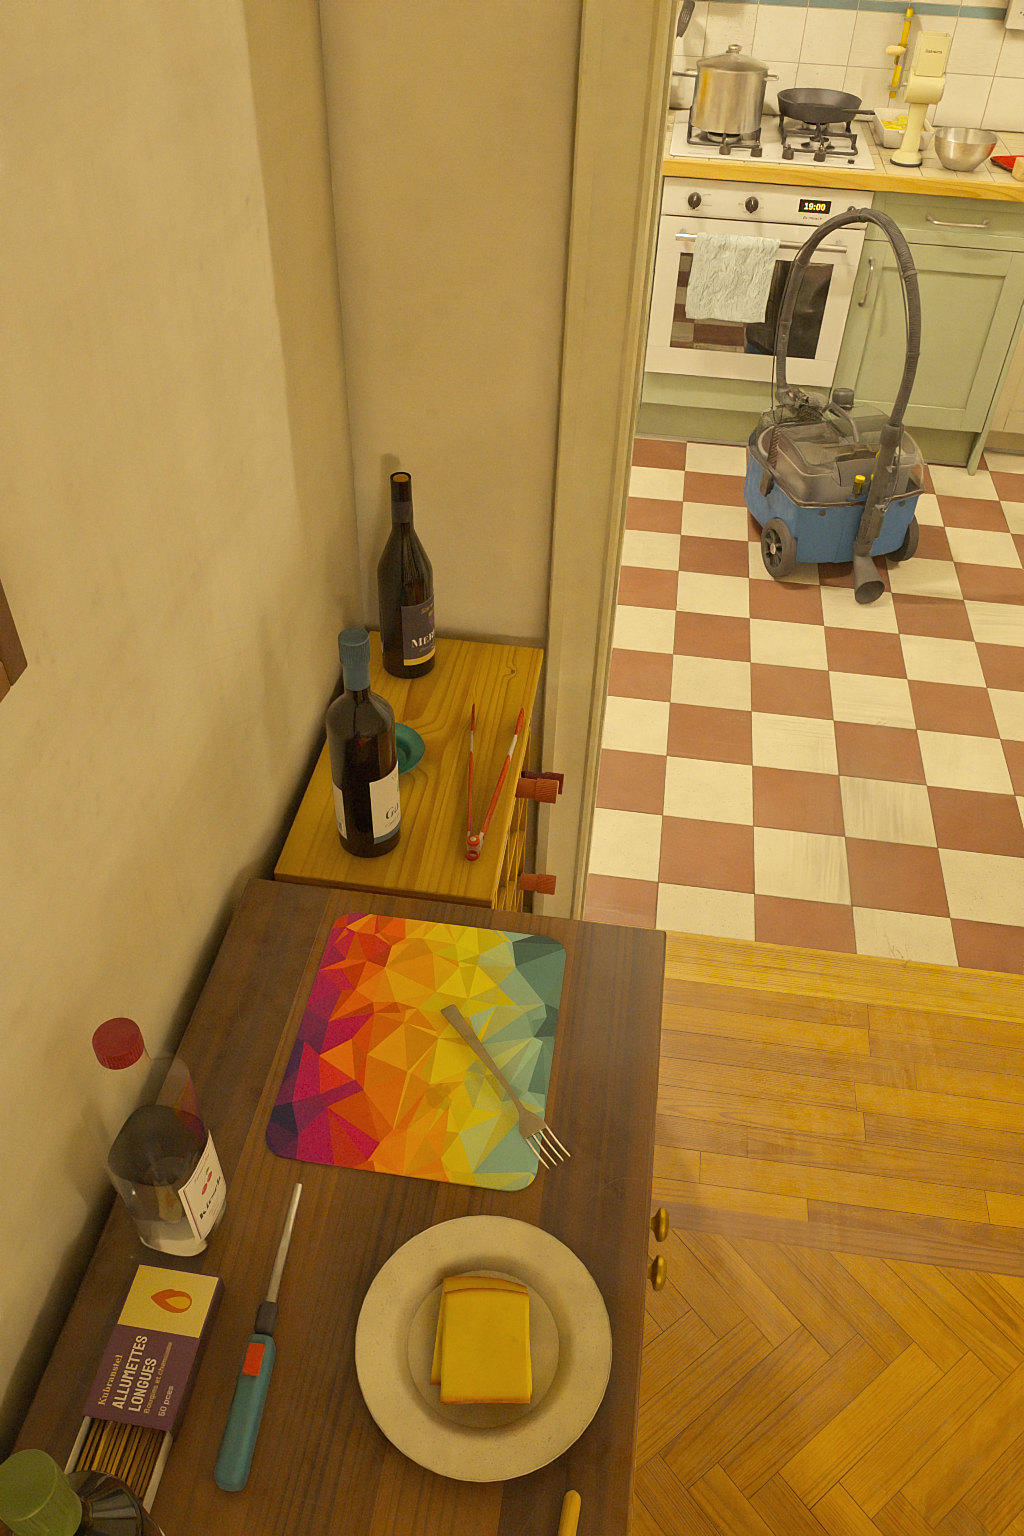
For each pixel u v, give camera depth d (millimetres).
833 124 3549
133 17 809
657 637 3050
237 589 1171
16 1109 829
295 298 1244
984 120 3559
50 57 710
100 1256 941
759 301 3400
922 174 3188
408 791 1450
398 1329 891
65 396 782
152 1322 880
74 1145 934
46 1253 903
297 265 1237
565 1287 915
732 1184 1912
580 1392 856
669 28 1171
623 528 1575
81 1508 601
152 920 1047
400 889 1331
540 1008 1131
